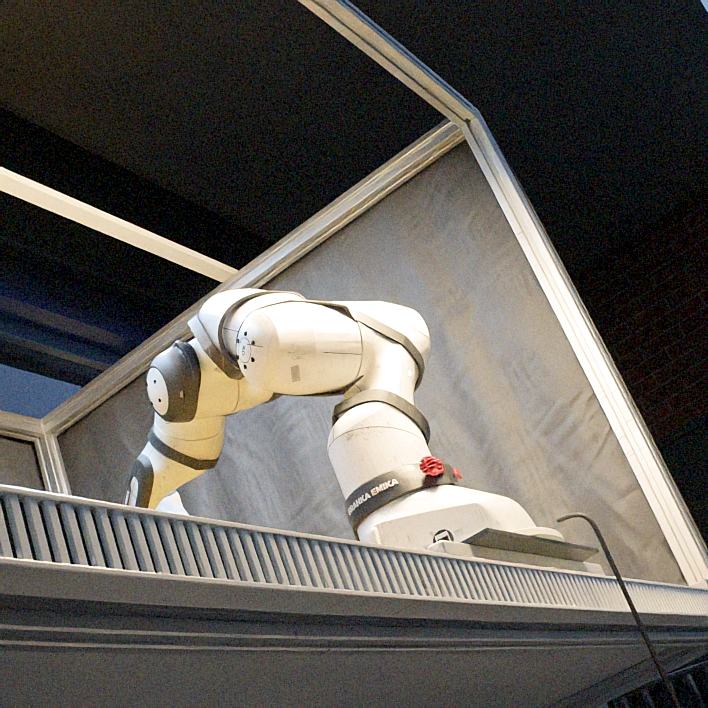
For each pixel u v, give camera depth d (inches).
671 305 215.75
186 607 27.06
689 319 213.21
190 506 94.99
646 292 219.07
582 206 205.15
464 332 84.36
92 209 81.79
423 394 85.27
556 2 154.03
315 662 38.53
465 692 55.17
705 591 60.61
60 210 80.09
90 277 132.81
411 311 56.44
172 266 149.17
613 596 47.56
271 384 51.96
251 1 134.71
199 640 27.09
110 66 135.60
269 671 37.41
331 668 40.18
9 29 124.79
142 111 144.45
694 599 57.94
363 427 50.82
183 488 95.86
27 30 125.92
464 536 46.83
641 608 50.00
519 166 186.59
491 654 48.73
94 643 24.78
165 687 34.71
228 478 93.59
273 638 29.21
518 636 41.49
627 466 75.46
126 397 102.07
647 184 206.50
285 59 145.60
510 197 82.67
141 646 26.04
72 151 143.40
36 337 126.09
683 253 216.68
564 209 203.82
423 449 51.19
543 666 56.87
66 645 24.11
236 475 93.17
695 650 68.10
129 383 102.25
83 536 23.02
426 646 37.09
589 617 45.56
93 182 143.67
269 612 29.78
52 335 128.82
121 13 128.98
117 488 99.93
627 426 74.15
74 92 137.12
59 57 131.29
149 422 99.81
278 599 28.20
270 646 30.12
